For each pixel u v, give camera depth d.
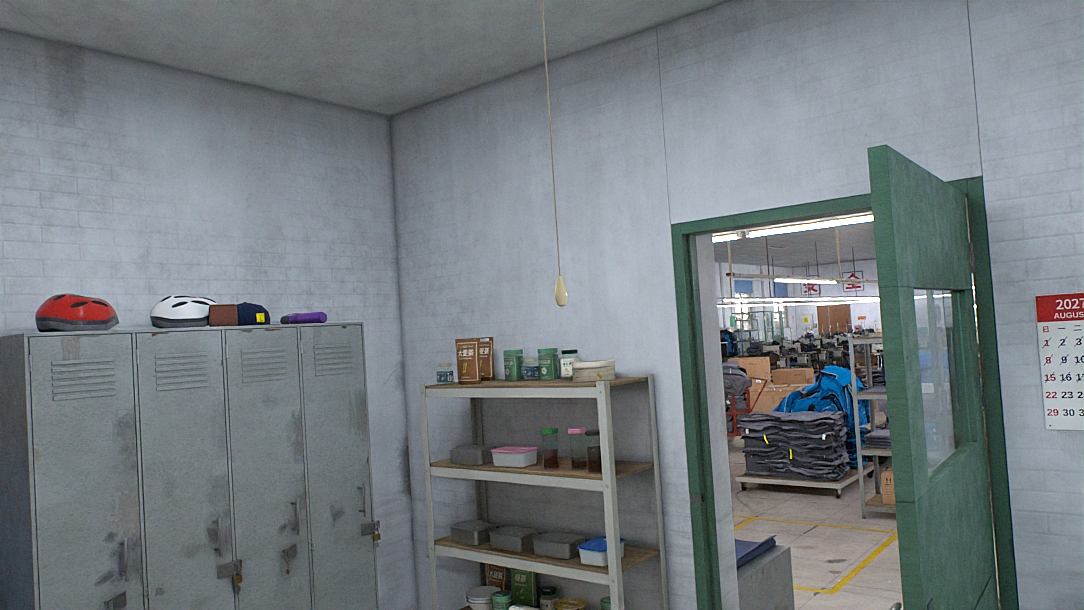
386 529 3.942
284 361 3.037
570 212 3.415
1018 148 2.357
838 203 2.699
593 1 2.863
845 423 7.621
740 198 2.920
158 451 2.641
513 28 3.068
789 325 35.759
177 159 3.239
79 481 2.445
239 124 3.470
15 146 2.779
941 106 2.489
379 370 3.981
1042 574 2.330
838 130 2.692
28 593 2.357
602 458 2.888
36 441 2.361
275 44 3.074
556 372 3.358
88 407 2.481
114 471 2.528
